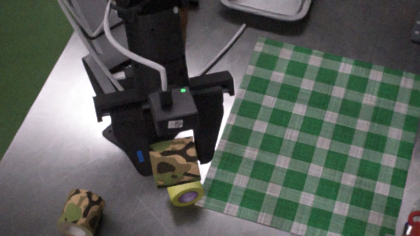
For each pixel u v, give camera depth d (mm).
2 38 2386
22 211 1064
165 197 1073
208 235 1039
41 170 1100
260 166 1097
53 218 1057
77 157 1112
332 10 1264
